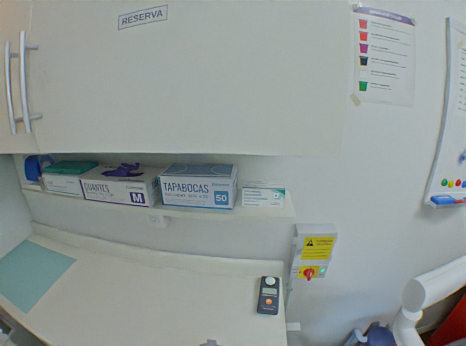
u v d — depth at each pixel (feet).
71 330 1.290
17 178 2.336
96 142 0.861
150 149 0.848
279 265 2.187
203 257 2.282
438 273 0.842
